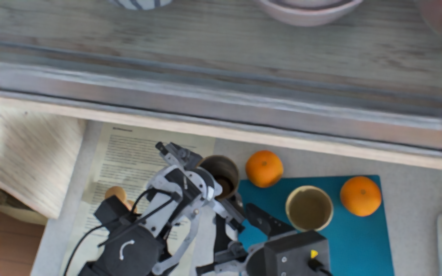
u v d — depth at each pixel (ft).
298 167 2.919
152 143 3.029
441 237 2.672
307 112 1.159
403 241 2.731
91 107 1.322
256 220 2.457
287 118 1.203
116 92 1.240
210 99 1.186
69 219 2.887
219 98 1.185
